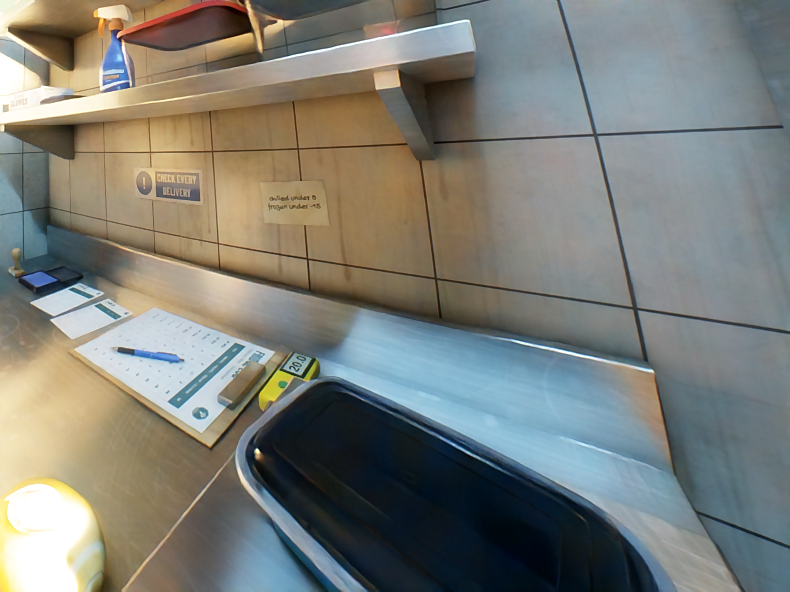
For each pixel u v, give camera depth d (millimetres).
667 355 314
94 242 977
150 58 946
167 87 518
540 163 407
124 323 676
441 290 461
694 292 308
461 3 487
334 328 524
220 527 225
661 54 344
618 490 279
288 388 363
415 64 319
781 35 229
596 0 386
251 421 415
